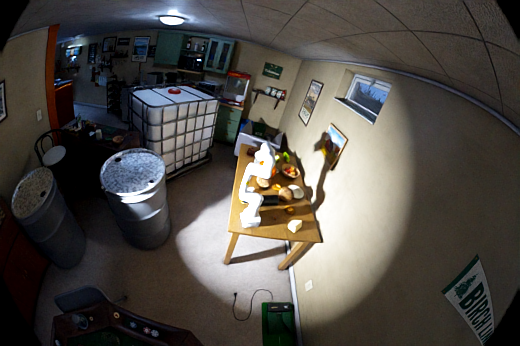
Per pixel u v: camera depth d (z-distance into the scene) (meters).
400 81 0.836
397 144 0.852
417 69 0.597
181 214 1.993
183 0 0.764
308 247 1.597
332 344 0.734
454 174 0.445
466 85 0.302
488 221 0.211
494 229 0.167
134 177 1.168
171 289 1.225
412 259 0.555
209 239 1.854
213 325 1.076
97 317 0.346
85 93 3.040
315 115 2.179
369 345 0.485
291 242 2.002
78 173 1.406
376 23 0.438
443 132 0.526
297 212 1.588
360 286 0.814
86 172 1.402
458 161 0.428
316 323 1.014
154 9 0.955
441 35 0.213
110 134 1.426
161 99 1.850
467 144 0.379
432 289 0.365
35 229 0.396
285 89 3.608
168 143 2.013
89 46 2.294
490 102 0.200
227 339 0.993
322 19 0.684
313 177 1.894
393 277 0.619
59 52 1.873
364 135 1.188
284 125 3.626
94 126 1.354
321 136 1.909
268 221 1.401
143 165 1.310
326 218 1.452
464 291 0.193
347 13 0.487
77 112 2.820
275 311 1.292
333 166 1.548
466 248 0.285
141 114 1.756
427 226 0.538
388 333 0.438
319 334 0.910
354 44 0.861
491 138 0.237
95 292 0.472
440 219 0.475
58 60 1.946
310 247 1.562
